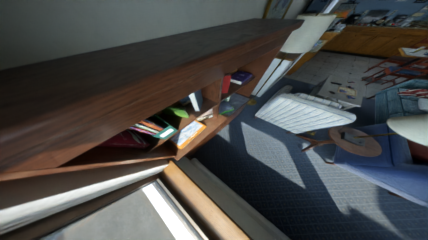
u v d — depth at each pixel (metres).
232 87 0.827
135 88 0.156
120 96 0.148
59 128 0.125
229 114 1.048
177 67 0.186
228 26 0.455
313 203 1.021
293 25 0.448
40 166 0.162
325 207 0.998
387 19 2.783
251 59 0.449
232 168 1.261
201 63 0.216
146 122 0.348
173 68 0.182
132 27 0.297
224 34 0.347
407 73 1.837
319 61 3.244
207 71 0.288
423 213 0.947
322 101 0.932
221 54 0.242
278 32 0.385
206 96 0.728
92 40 0.263
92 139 0.191
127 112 0.202
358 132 0.993
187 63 0.195
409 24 2.605
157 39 0.333
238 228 0.510
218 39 0.304
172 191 0.610
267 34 0.339
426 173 0.647
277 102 1.086
